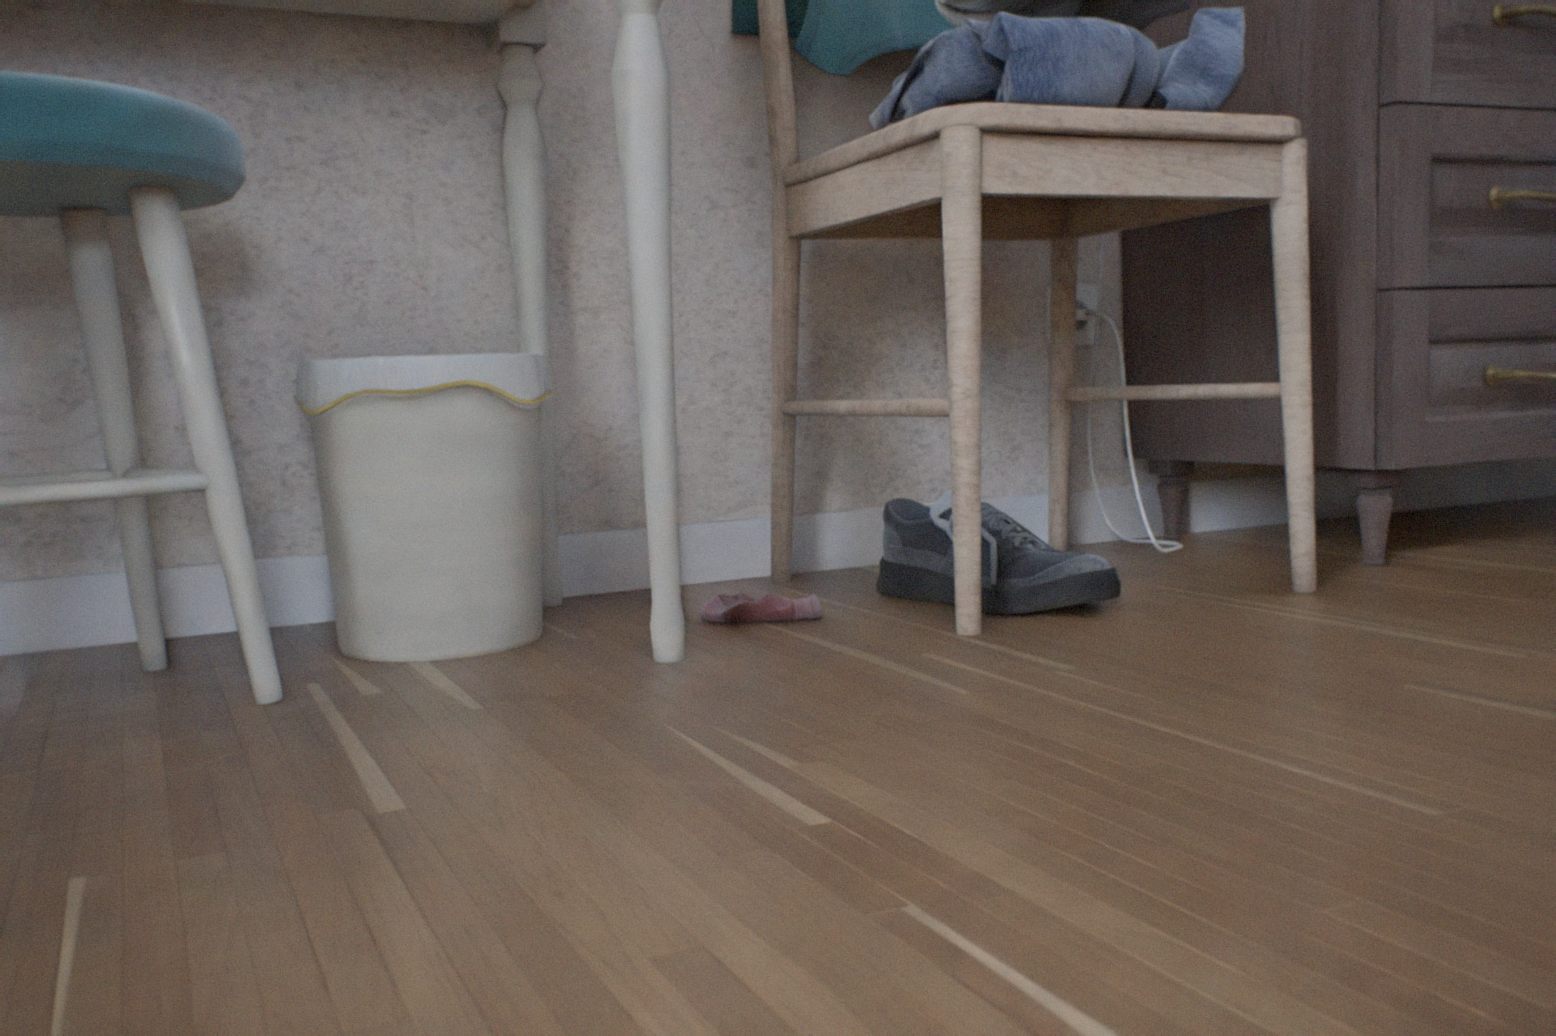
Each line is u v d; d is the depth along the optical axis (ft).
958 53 4.155
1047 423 6.010
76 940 2.022
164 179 3.315
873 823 2.387
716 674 3.662
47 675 4.044
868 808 2.471
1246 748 2.764
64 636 4.478
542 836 2.391
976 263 3.987
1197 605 4.421
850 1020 1.662
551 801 2.592
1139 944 1.848
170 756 3.050
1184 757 2.717
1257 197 4.431
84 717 3.473
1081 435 6.088
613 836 2.375
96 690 3.798
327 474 4.041
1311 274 5.122
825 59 5.129
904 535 4.769
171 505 4.603
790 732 3.027
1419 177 4.813
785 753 2.858
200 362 3.443
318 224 4.725
